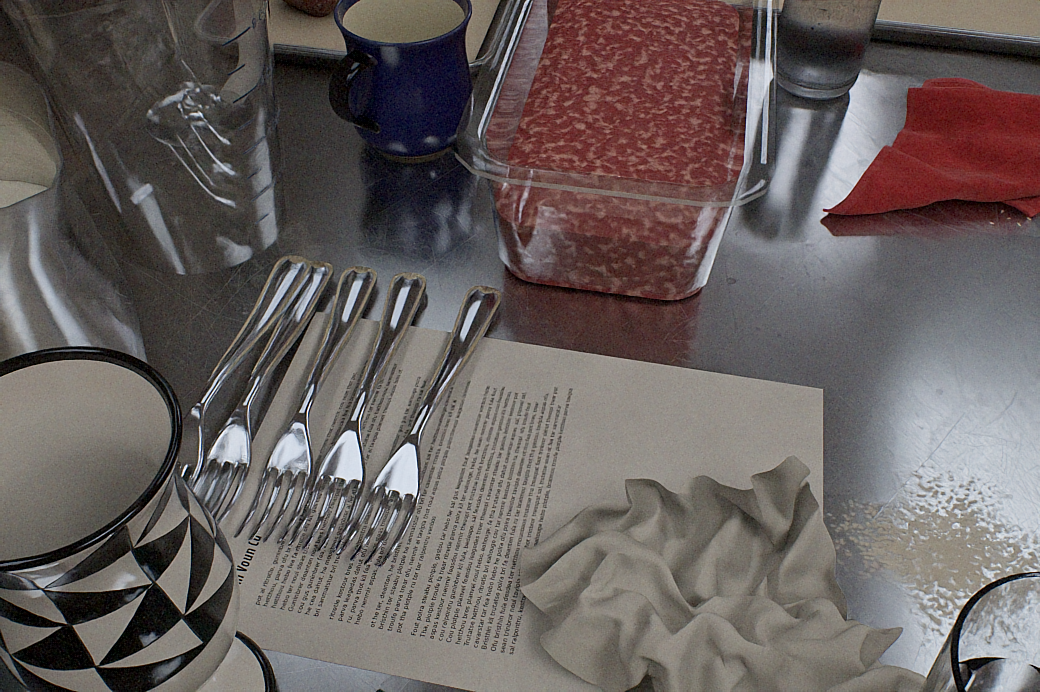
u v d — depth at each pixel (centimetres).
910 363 57.8
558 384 56.6
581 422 54.8
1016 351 58.5
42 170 46.0
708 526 49.3
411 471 51.3
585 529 48.6
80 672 32.0
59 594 29.6
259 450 53.4
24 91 42.6
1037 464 53.0
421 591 47.7
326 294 61.5
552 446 53.6
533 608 47.2
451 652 45.6
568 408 55.4
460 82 67.4
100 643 31.5
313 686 44.6
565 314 60.4
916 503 51.2
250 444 52.5
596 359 57.9
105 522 38.7
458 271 63.0
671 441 53.9
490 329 59.6
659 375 57.1
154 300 61.1
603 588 44.4
